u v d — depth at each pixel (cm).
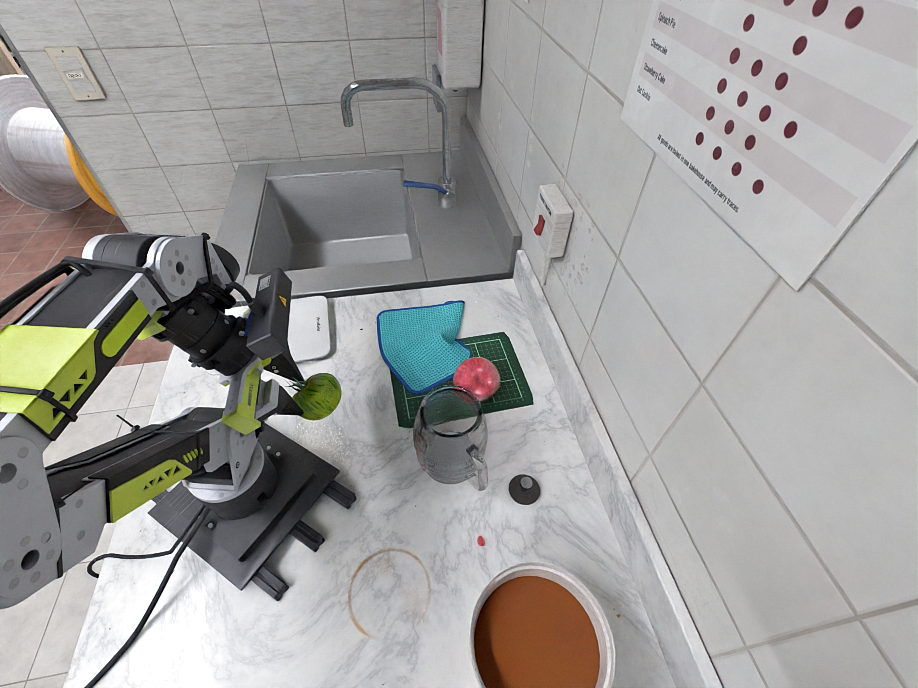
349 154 137.1
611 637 45.6
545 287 83.9
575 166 64.6
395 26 114.7
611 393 62.3
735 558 41.4
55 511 30.4
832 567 31.5
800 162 29.6
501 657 47.2
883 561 27.9
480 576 58.7
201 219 144.2
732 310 37.9
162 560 59.4
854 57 25.6
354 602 56.5
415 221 113.5
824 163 28.0
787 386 33.4
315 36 113.2
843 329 28.6
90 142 122.0
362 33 114.6
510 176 97.4
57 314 33.9
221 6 105.6
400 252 142.6
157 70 112.6
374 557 60.1
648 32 43.6
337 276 98.6
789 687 36.8
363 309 91.8
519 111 86.1
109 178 129.8
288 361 57.7
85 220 266.6
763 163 32.5
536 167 80.6
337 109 127.0
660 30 41.9
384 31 115.1
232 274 50.8
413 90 126.8
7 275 232.4
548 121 72.4
